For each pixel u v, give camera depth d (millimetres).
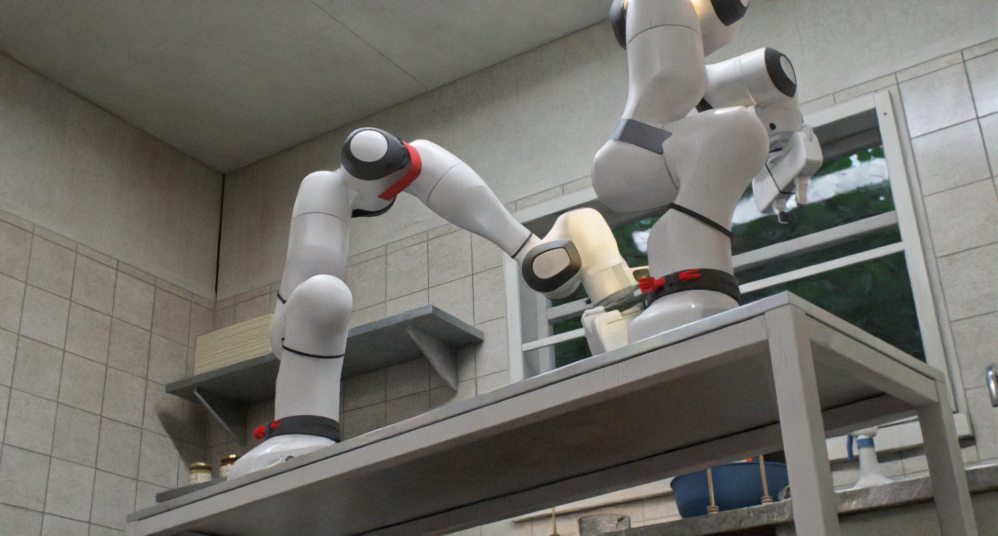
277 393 2152
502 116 3580
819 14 3095
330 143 3961
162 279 3824
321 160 3956
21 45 3513
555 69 3529
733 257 3070
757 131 1677
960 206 2708
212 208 4116
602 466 1871
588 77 3449
